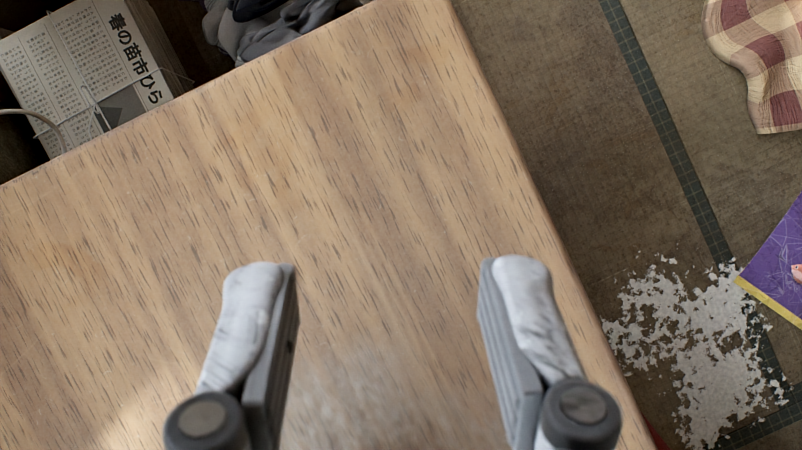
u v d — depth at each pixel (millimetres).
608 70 1054
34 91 914
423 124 348
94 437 362
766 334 1086
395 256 353
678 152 1062
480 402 359
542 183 1068
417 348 357
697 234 1072
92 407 361
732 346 1086
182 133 349
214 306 356
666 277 1078
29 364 359
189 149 350
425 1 343
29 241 354
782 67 1026
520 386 104
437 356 357
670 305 1078
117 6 905
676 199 1068
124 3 904
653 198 1068
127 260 355
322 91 347
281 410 113
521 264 128
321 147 349
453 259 353
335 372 358
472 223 352
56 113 916
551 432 97
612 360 358
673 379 1091
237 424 97
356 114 348
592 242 1075
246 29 968
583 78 1055
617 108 1058
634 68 1053
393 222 352
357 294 355
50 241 354
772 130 1037
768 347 1085
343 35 345
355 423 360
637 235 1073
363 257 354
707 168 1064
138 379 360
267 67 346
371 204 351
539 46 1052
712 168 1064
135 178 351
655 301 1077
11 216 353
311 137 349
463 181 350
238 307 119
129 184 352
